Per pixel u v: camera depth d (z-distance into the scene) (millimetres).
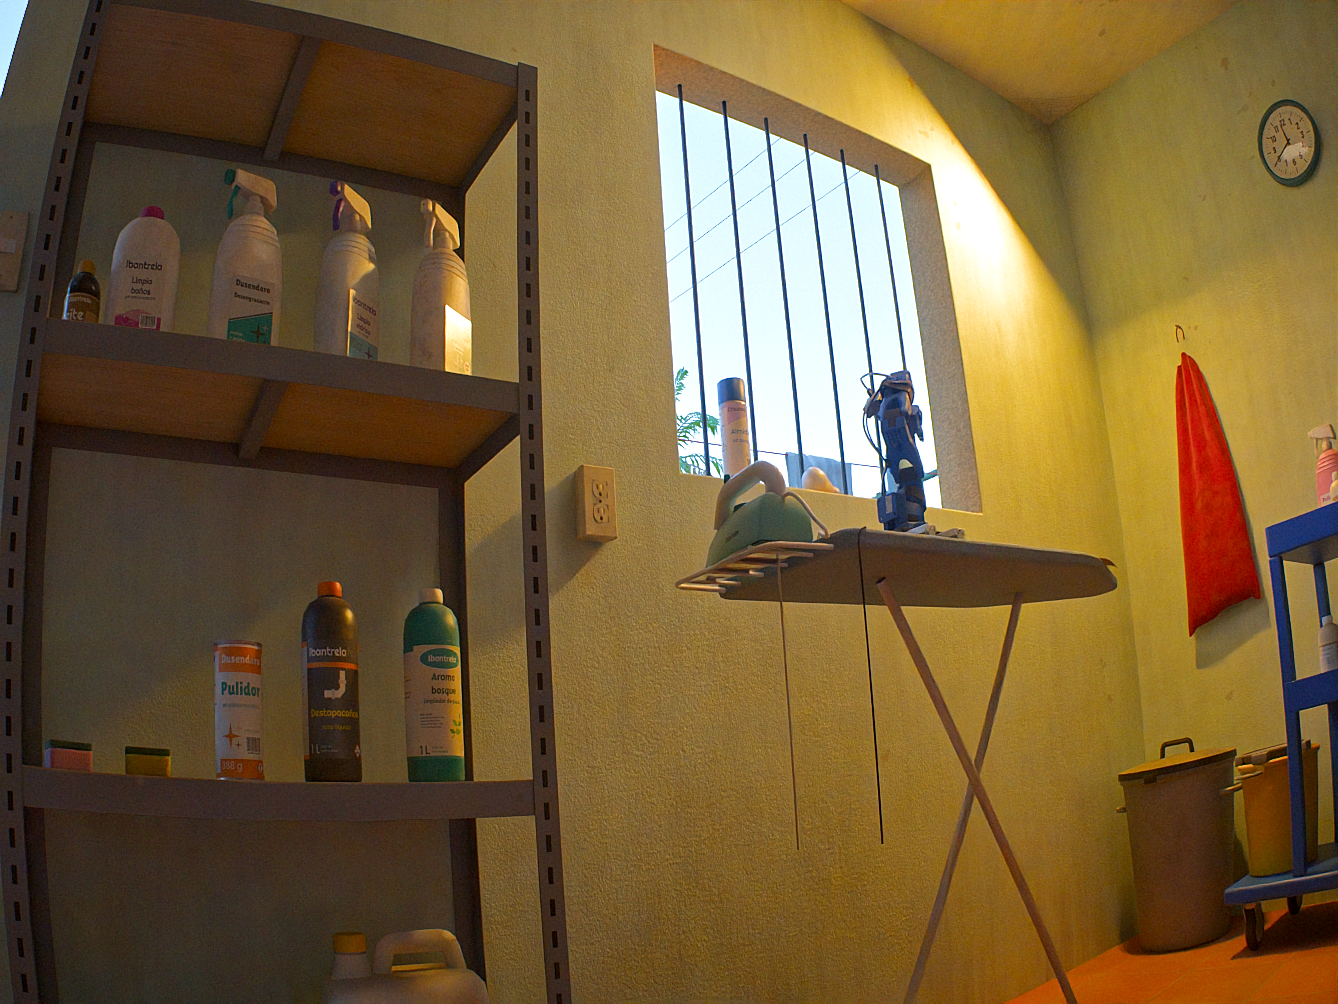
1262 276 2594
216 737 1194
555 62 2078
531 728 1346
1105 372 3127
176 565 1426
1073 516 2872
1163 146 2917
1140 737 2888
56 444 1326
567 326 1957
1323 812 2296
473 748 1666
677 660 1944
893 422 1861
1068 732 2649
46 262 1056
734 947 1878
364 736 1558
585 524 1844
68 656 1287
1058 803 2564
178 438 1459
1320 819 2302
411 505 1692
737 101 2501
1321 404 2409
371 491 1654
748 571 1703
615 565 1908
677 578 1984
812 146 2713
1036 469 2798
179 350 1158
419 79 1550
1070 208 3268
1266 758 2102
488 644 1724
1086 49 2929
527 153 1539
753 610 2077
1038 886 2450
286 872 1429
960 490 2670
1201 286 2797
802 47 2587
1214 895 2318
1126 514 3030
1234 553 2613
